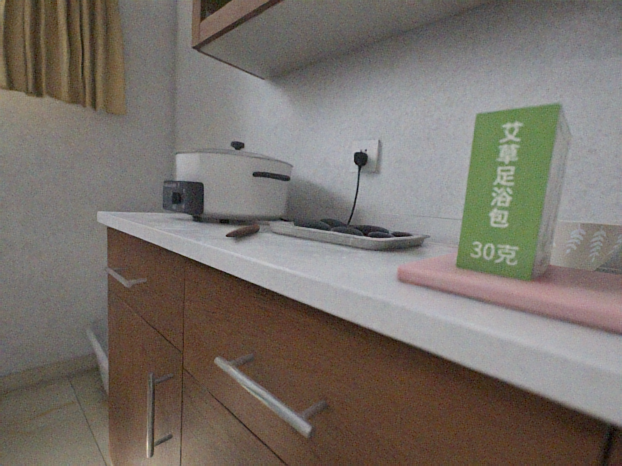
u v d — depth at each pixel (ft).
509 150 0.883
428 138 2.374
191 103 4.967
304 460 1.123
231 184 2.450
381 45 2.614
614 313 0.660
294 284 1.022
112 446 2.985
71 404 4.165
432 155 2.359
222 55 3.122
